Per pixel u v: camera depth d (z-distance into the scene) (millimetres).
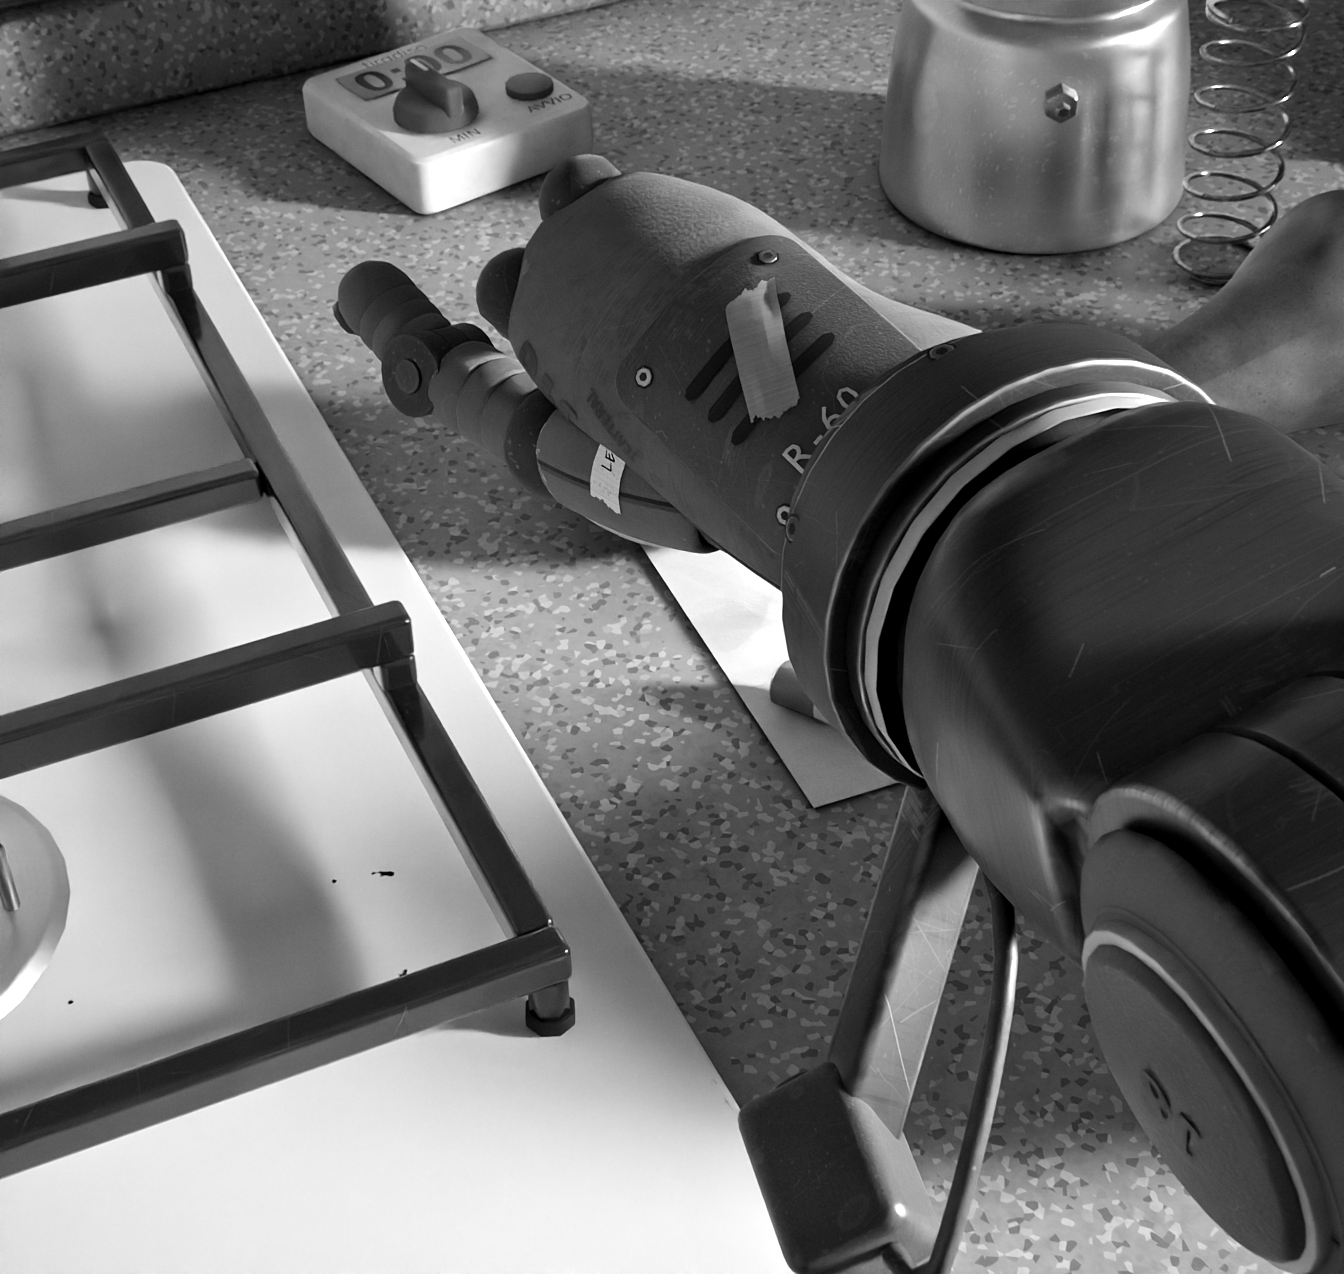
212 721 558
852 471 294
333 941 502
